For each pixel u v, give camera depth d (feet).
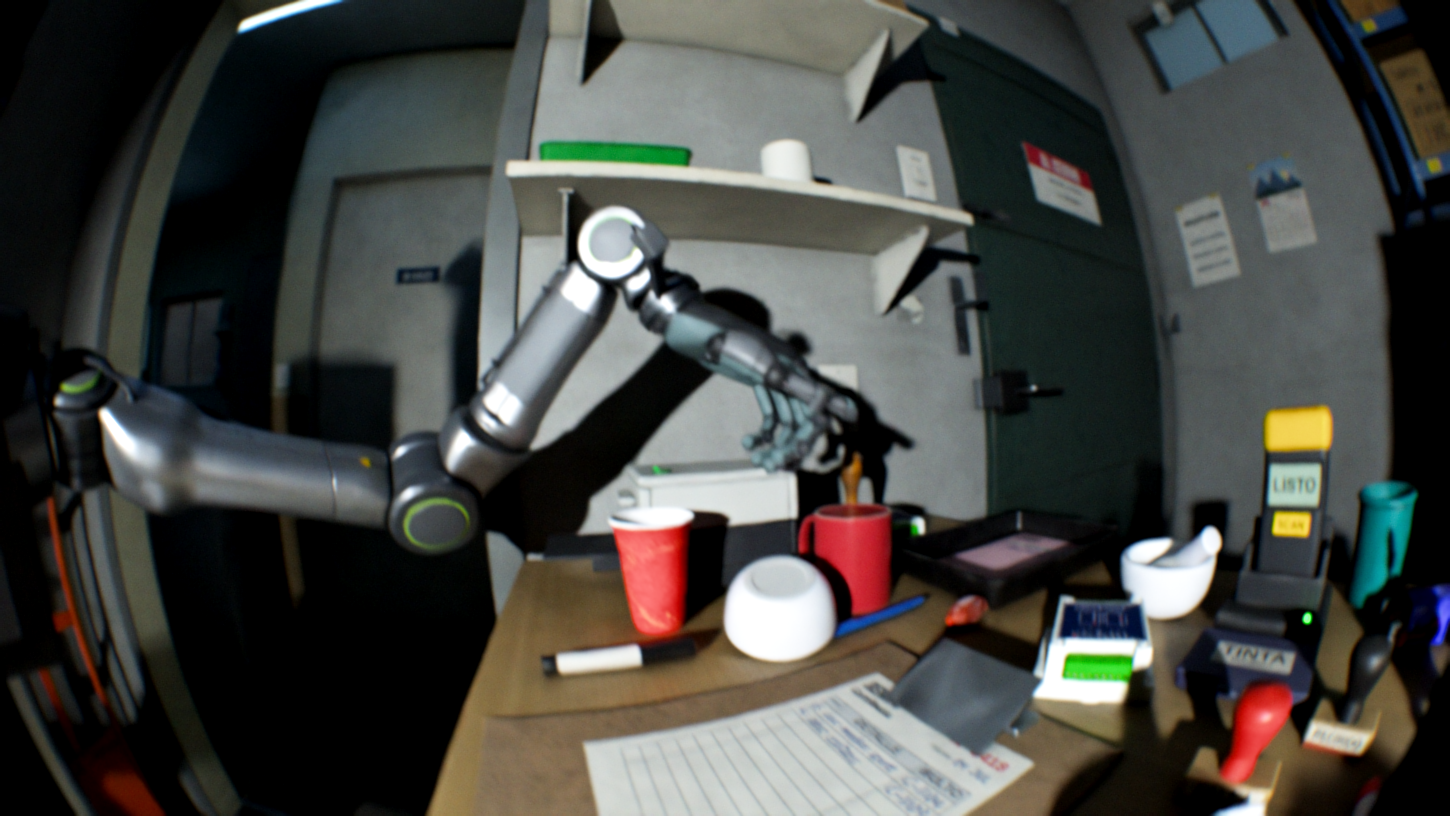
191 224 7.333
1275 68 1.758
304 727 2.830
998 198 3.233
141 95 1.215
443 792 0.533
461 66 5.532
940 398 2.850
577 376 2.252
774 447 1.484
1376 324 1.269
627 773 0.663
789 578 1.239
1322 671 0.260
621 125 2.408
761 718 0.847
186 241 7.299
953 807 0.492
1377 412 1.282
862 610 1.396
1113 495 3.465
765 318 2.550
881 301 2.721
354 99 5.004
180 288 7.238
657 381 2.361
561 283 1.396
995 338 3.064
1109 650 0.679
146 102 1.260
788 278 2.609
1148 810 0.307
